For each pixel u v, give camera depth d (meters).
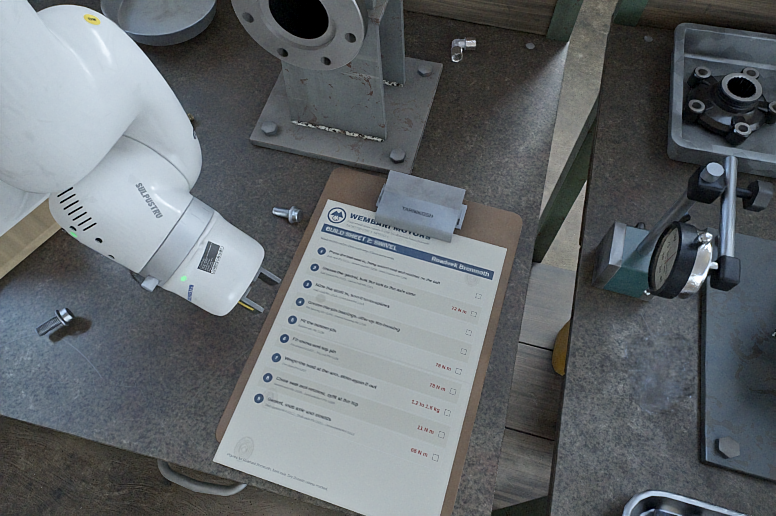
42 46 0.317
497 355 0.563
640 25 0.773
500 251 0.613
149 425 0.534
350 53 0.489
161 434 0.530
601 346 0.567
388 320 0.577
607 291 0.595
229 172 0.665
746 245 0.608
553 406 1.249
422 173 0.664
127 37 0.382
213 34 0.768
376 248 0.615
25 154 0.336
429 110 0.699
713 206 0.642
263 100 0.716
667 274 0.419
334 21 0.469
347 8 0.448
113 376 0.555
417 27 0.774
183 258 0.438
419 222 0.614
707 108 0.676
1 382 0.553
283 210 0.627
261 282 0.600
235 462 0.515
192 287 0.456
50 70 0.323
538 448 1.209
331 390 0.545
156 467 1.345
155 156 0.437
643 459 0.519
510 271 0.602
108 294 0.595
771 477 0.503
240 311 0.585
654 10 0.748
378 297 0.589
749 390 0.538
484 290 0.592
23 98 0.315
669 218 0.494
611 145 0.681
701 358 0.560
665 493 0.479
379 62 0.569
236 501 1.311
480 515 0.498
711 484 0.510
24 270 0.608
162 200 0.435
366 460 0.516
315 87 0.623
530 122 0.698
